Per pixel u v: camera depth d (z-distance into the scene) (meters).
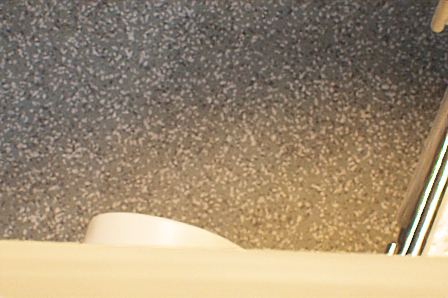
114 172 1.443
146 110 1.474
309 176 1.441
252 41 1.510
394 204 1.427
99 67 1.496
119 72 1.493
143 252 0.057
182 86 1.486
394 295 0.054
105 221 1.242
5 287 0.053
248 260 0.057
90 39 1.511
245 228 1.416
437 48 1.506
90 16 1.523
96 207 1.426
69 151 1.453
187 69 1.495
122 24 1.519
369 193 1.433
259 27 1.517
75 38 1.511
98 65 1.497
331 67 1.496
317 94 1.482
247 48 1.506
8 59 1.500
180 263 0.056
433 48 1.506
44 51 1.504
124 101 1.478
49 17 1.523
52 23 1.519
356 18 1.522
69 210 1.425
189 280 0.054
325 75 1.492
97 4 1.530
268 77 1.491
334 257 0.058
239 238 1.411
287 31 1.515
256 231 1.415
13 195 1.432
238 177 1.440
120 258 0.057
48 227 1.417
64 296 0.052
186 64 1.497
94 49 1.505
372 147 1.455
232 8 1.527
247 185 1.437
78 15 1.524
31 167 1.445
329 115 1.471
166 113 1.472
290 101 1.478
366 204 1.427
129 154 1.452
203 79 1.490
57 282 0.054
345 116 1.471
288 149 1.454
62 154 1.452
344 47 1.506
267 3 1.530
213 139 1.459
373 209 1.425
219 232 1.414
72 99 1.479
